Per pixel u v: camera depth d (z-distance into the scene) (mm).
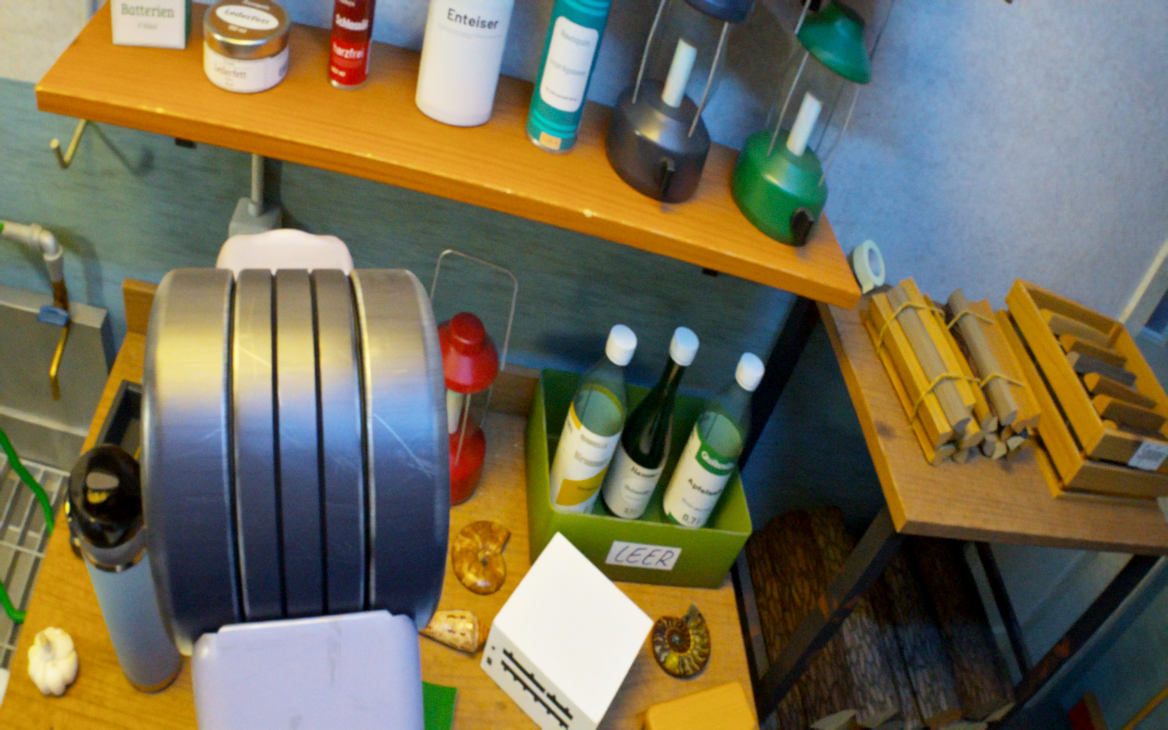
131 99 577
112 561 534
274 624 155
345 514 156
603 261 986
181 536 139
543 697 787
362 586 164
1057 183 976
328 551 156
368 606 169
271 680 154
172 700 676
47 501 942
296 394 154
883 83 868
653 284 1016
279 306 162
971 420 798
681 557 967
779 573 1223
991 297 1096
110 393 862
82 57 590
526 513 1002
